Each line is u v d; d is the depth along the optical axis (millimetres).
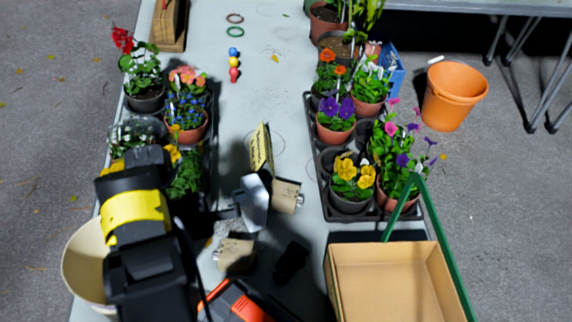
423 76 2560
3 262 1567
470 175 2079
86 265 737
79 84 2215
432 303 850
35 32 2456
